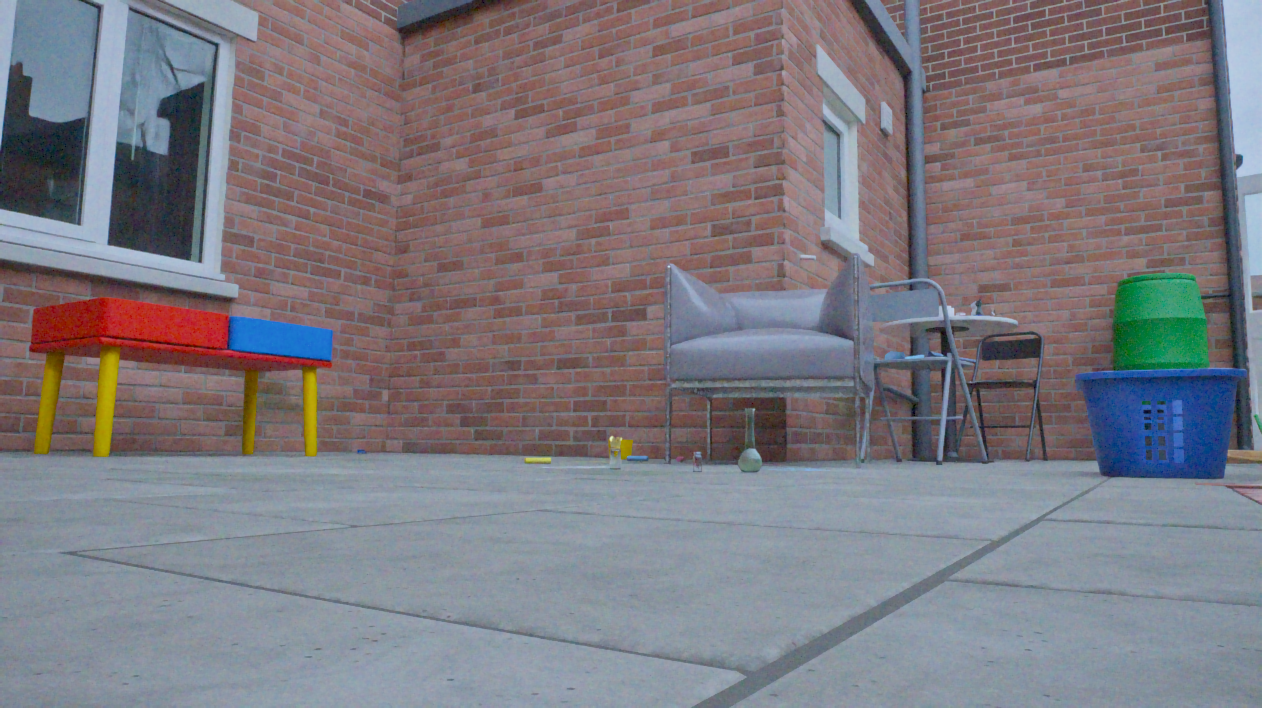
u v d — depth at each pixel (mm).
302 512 802
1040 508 977
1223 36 5080
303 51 4663
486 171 4820
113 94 3836
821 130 4285
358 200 4951
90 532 598
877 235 5076
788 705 225
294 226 4574
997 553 557
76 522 665
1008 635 312
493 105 4844
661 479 1678
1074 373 5403
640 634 306
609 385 4232
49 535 574
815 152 4189
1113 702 228
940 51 6056
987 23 5897
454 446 4750
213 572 436
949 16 6044
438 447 4815
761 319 3429
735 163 3972
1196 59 5192
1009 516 857
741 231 3920
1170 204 5199
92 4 3780
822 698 231
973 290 5786
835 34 4557
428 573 445
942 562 515
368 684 238
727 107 4022
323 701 221
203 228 4211
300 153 4623
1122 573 468
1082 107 5523
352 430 4842
